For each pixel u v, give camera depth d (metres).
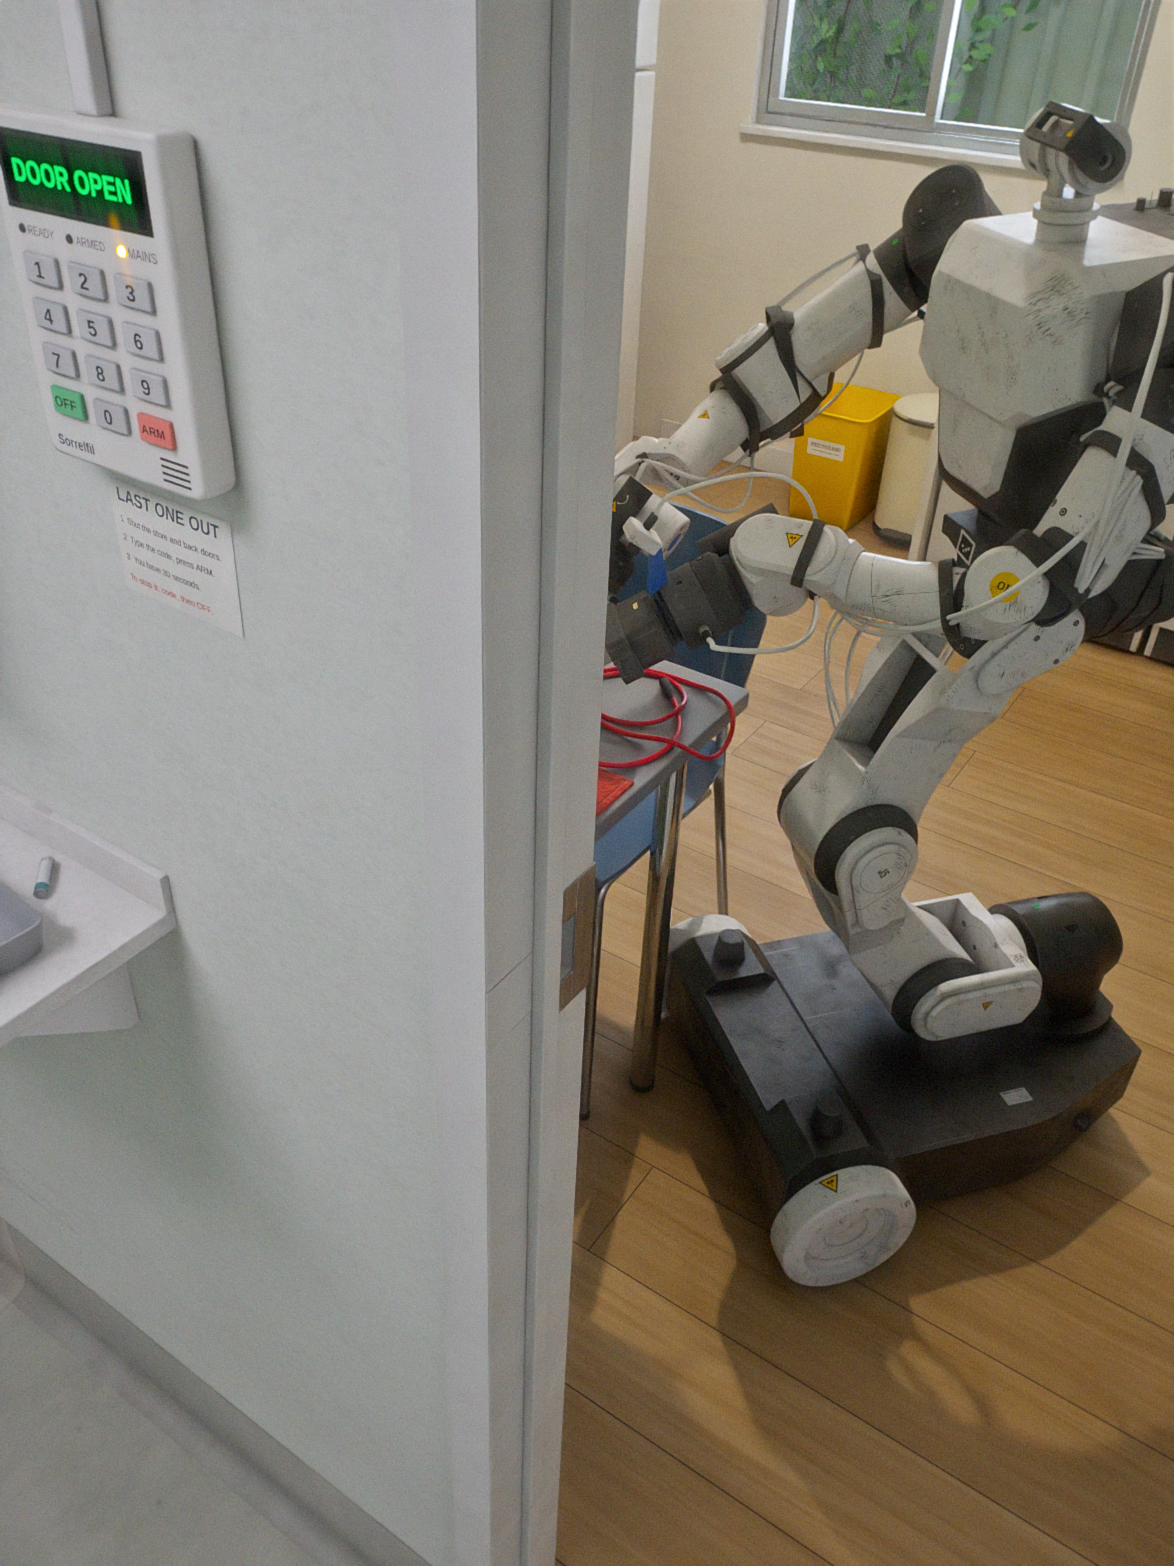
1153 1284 1.773
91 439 0.703
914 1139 1.757
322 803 0.784
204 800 0.864
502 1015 0.793
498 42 0.485
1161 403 1.121
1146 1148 1.970
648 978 1.886
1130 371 1.137
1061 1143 1.887
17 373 0.758
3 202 0.651
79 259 0.638
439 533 0.607
